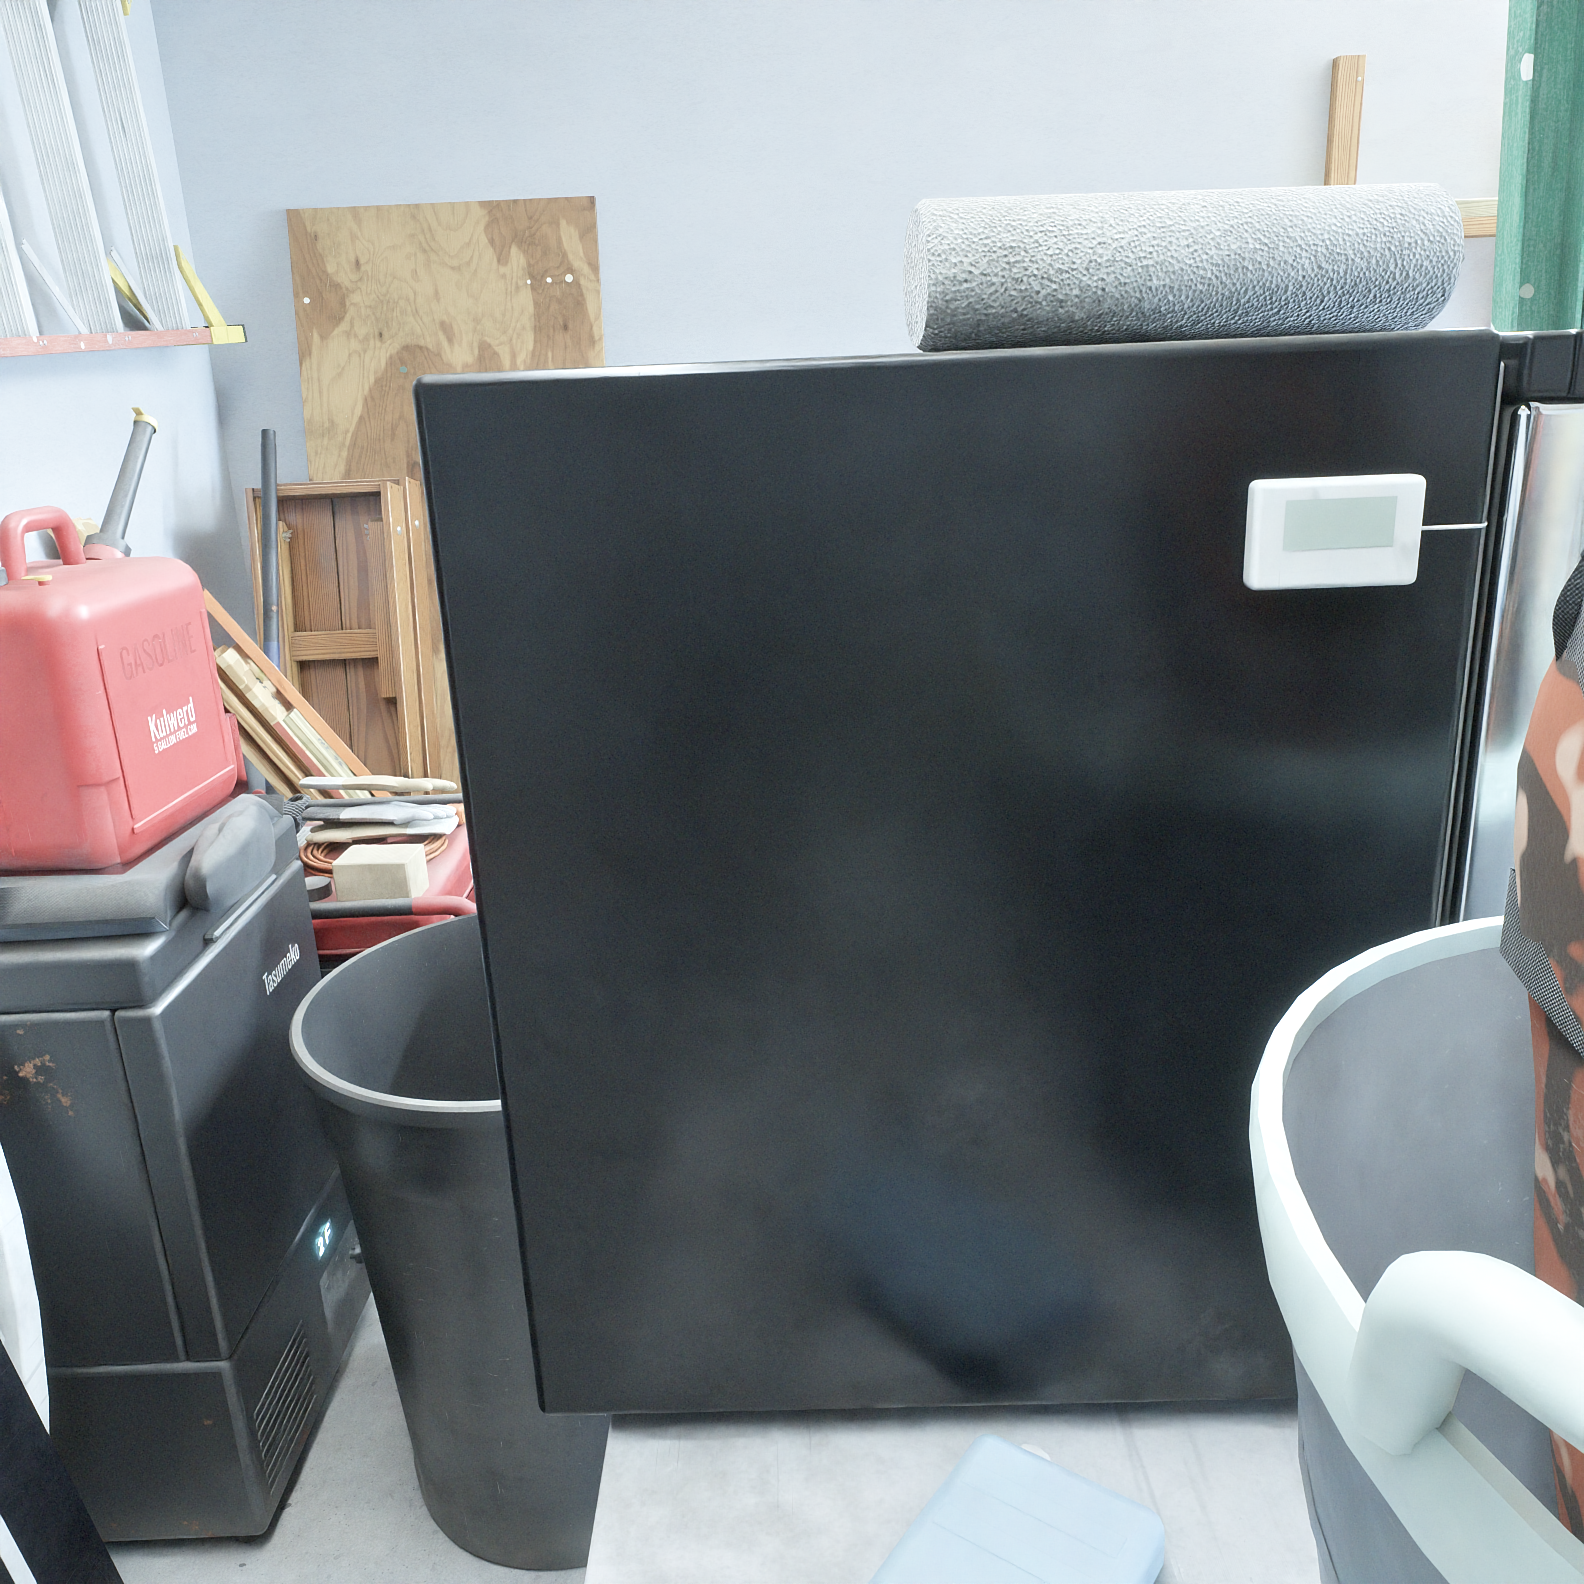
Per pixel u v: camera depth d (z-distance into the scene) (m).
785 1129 0.578
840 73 3.022
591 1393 0.623
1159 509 0.495
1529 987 0.387
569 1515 1.595
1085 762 0.525
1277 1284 0.308
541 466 0.493
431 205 3.077
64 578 1.473
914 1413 0.643
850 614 0.509
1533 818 0.374
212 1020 1.570
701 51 3.005
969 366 0.480
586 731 0.524
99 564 1.583
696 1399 0.624
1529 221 0.824
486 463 0.493
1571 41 0.788
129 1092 1.470
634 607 0.509
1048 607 0.507
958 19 2.992
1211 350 0.478
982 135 3.065
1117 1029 0.561
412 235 3.085
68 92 2.597
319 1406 1.850
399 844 2.125
